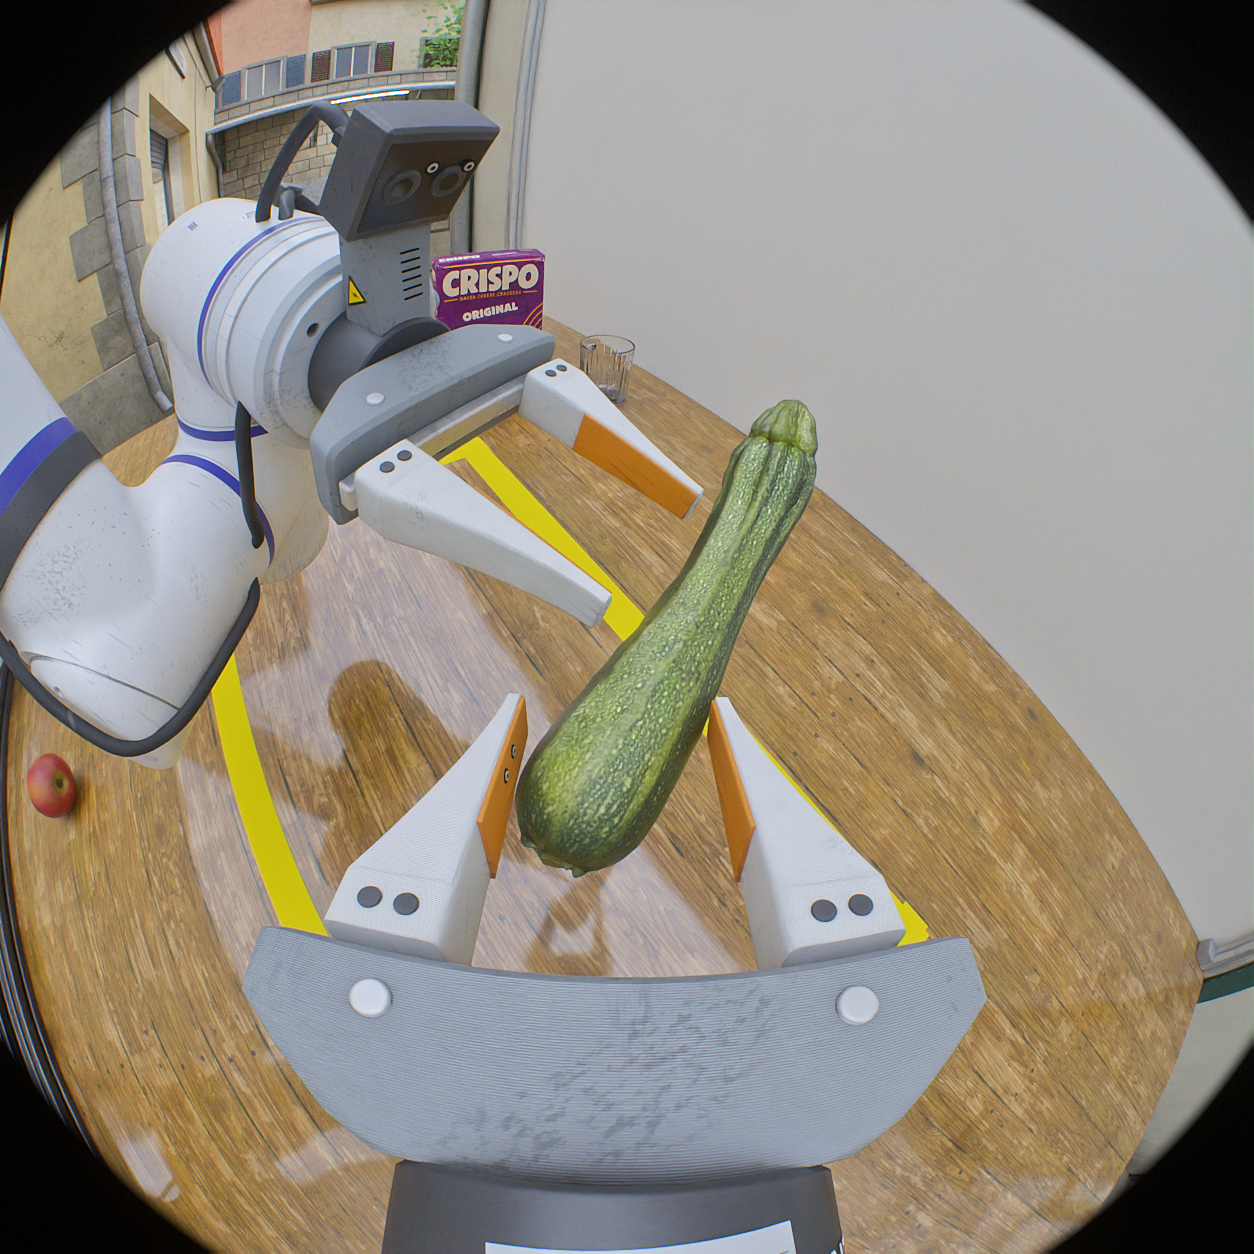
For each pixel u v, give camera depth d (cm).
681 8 27.3
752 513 15.4
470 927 7.7
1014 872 33.6
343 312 13.2
